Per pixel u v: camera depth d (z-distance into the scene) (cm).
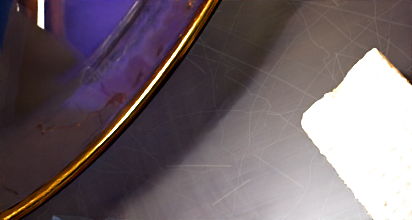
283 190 18.9
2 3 5.7
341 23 19.6
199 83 21.9
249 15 21.7
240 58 21.3
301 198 18.5
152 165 21.9
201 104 21.6
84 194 23.2
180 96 22.2
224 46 21.8
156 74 19.8
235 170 20.0
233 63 21.4
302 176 18.7
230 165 20.2
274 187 19.1
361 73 17.0
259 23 21.4
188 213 20.4
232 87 21.1
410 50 18.1
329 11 20.0
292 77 20.0
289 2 21.0
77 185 23.5
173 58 19.7
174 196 20.9
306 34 20.2
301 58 20.0
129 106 20.1
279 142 19.5
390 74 16.5
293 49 20.3
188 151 21.2
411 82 17.7
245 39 21.5
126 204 21.9
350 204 17.6
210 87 21.6
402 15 18.6
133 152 22.5
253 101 20.5
